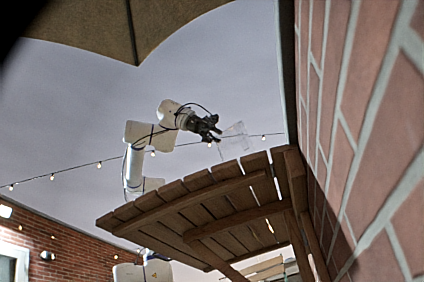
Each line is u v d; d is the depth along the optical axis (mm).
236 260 1082
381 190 164
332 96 188
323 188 368
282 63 278
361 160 179
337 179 269
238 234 848
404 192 134
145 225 472
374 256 228
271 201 712
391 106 110
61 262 1670
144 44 613
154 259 978
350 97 153
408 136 108
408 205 135
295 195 572
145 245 587
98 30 365
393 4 66
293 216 718
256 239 976
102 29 378
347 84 149
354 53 119
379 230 193
